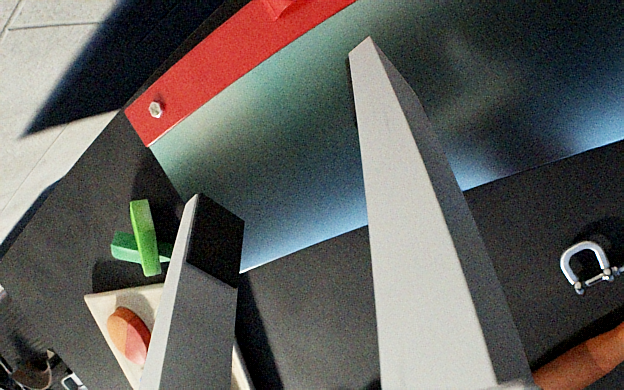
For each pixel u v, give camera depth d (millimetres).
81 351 541
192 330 127
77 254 423
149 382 120
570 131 189
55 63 352
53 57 339
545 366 281
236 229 152
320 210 280
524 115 194
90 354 536
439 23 181
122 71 465
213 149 279
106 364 535
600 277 231
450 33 182
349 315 340
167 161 298
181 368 121
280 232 304
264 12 205
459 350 51
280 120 248
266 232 309
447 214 63
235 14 211
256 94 242
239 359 395
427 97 208
